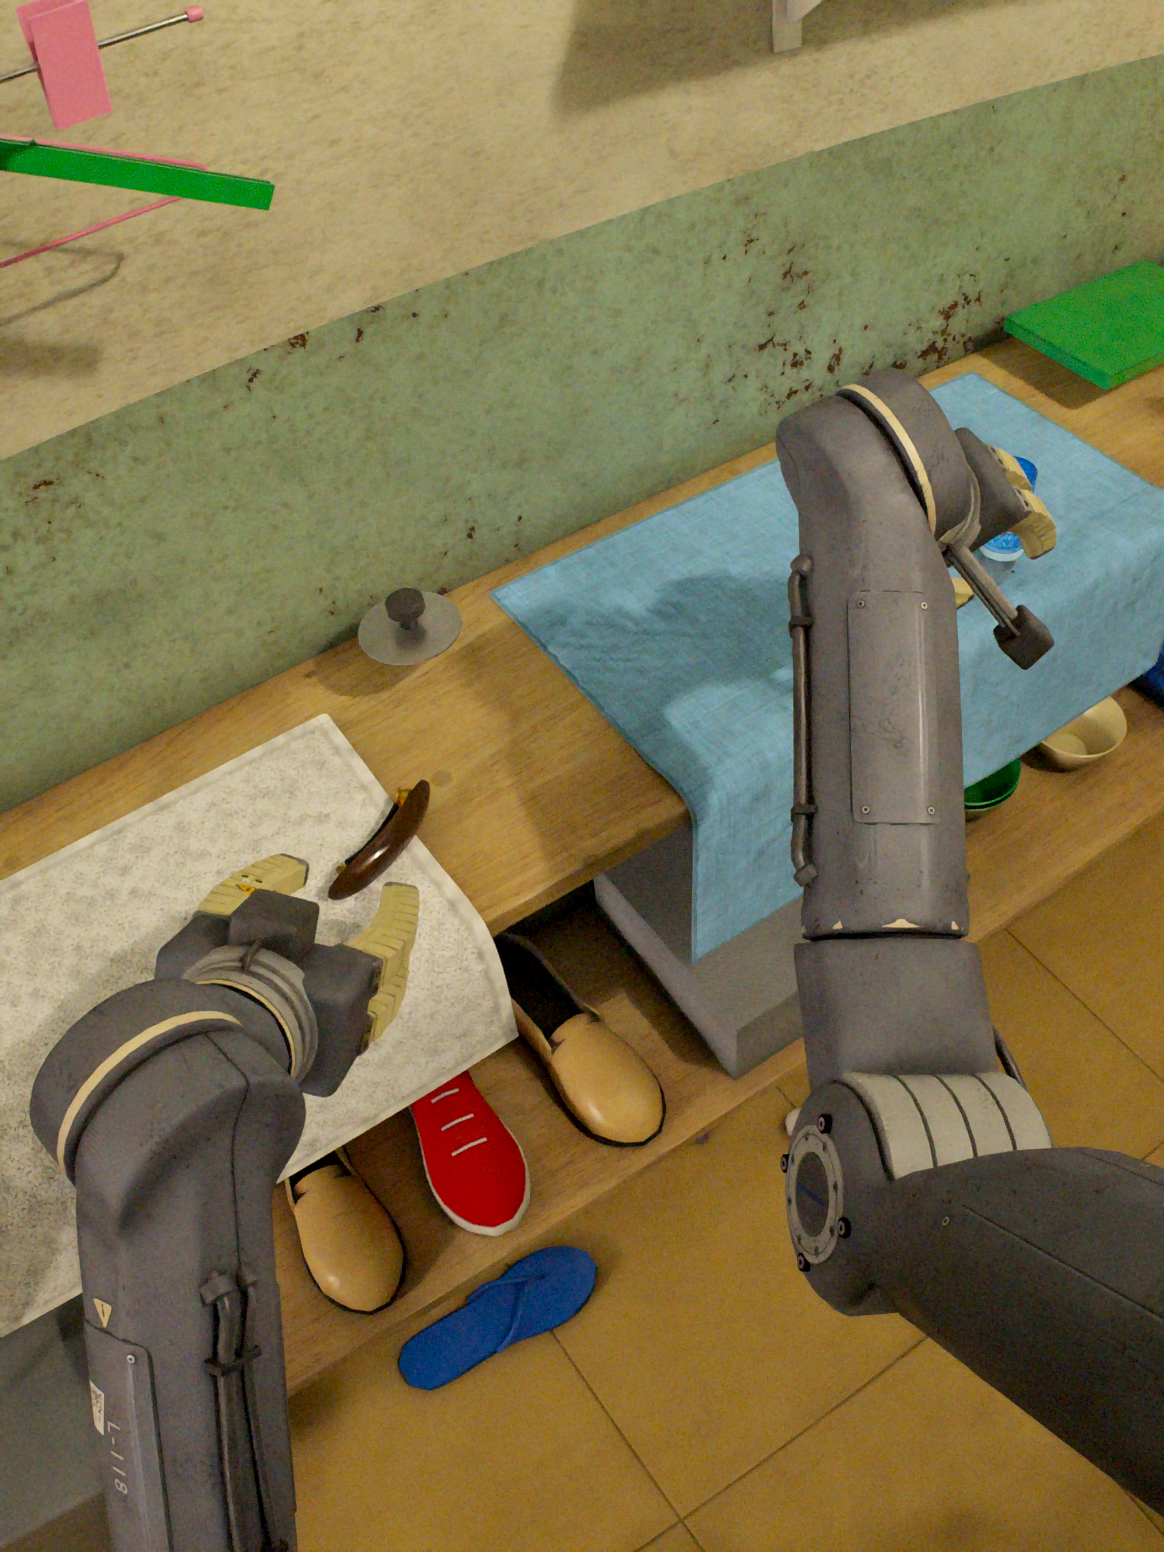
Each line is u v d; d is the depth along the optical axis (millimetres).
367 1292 1060
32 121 593
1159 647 1071
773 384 1017
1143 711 1456
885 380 619
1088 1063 1609
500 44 707
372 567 907
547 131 763
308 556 869
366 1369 1424
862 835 580
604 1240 1510
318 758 856
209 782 849
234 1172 467
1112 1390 342
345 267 748
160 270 684
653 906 1203
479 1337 1430
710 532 984
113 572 789
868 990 558
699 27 770
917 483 609
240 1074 458
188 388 740
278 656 908
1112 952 1713
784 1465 1326
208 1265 457
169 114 630
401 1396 1402
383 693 897
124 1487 463
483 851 802
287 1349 1056
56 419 704
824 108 866
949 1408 1350
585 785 831
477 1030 802
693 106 808
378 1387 1410
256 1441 469
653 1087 1165
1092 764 1410
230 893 646
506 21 700
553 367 885
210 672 882
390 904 681
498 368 859
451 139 731
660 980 1245
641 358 924
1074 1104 1574
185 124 639
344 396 805
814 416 617
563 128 767
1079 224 1103
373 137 703
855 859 580
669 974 1213
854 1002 560
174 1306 454
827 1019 566
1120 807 1368
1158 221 1166
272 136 670
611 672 894
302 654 920
